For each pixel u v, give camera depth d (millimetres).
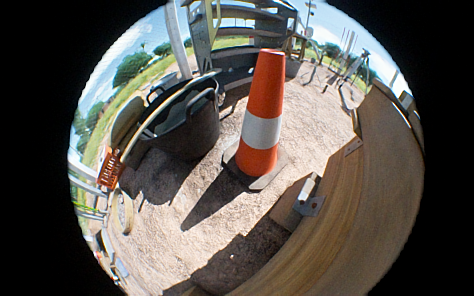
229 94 751
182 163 511
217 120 451
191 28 190
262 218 411
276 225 396
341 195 143
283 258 158
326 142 568
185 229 378
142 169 493
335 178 199
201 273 281
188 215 408
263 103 188
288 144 554
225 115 643
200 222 398
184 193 449
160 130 453
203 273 282
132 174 475
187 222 393
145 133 325
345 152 200
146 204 406
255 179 457
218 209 426
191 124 294
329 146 556
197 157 505
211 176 485
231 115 642
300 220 239
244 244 364
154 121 401
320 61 1683
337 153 249
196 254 329
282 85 157
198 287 221
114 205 314
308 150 541
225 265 315
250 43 816
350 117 731
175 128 252
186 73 887
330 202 166
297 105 706
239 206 432
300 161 514
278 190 459
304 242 150
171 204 422
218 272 294
